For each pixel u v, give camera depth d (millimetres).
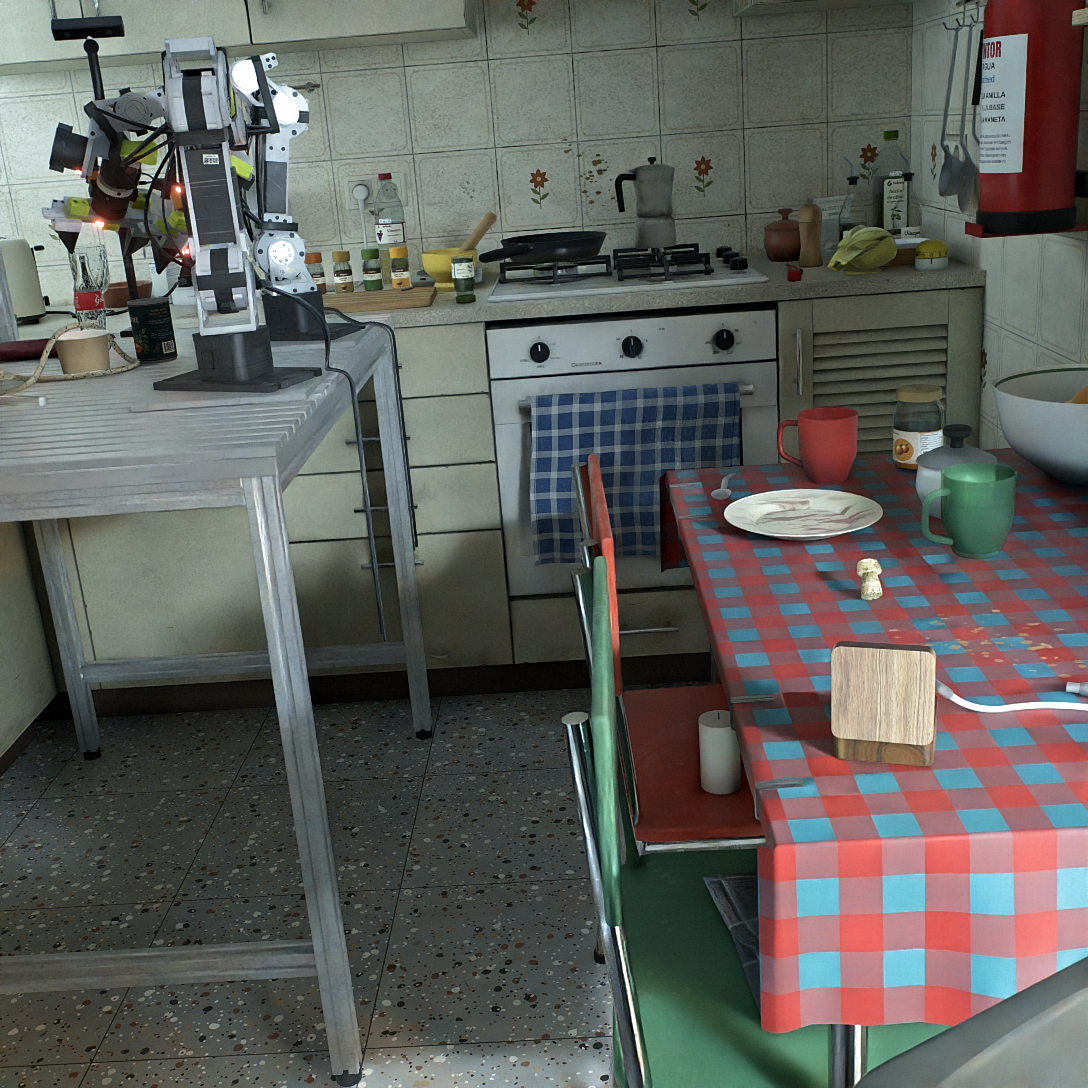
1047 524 1485
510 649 2818
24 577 2728
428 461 2687
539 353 2594
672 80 3004
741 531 1544
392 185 3095
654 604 2780
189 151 1714
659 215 2886
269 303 2182
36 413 1758
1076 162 1974
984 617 1235
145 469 1463
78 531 2746
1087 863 876
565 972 1945
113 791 2610
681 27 2967
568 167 3068
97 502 1495
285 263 2151
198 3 2660
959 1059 499
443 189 3088
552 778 2527
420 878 2220
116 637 2822
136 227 2153
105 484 1469
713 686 1832
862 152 3048
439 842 2329
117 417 1688
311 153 3067
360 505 2719
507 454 2682
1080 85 1938
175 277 3049
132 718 2944
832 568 1397
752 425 2655
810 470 1708
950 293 2563
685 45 2979
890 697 950
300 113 2103
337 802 2498
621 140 3047
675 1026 1152
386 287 3041
